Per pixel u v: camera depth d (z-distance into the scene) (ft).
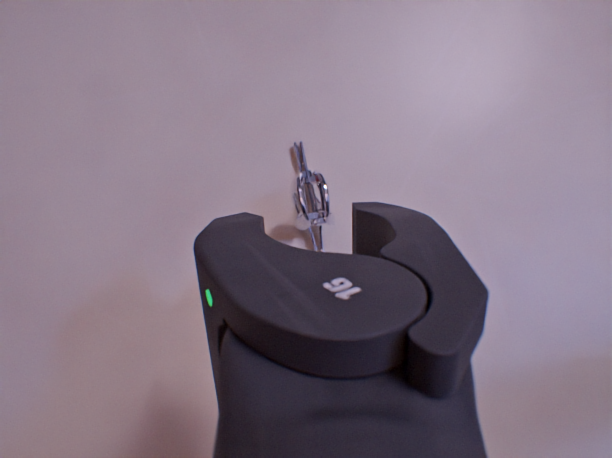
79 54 1.156
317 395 0.319
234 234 0.512
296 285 0.390
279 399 0.318
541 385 0.999
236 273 0.415
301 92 1.132
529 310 1.030
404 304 0.354
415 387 0.321
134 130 1.116
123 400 0.999
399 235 0.478
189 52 1.155
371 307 0.352
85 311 1.036
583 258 1.051
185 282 1.047
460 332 0.317
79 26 1.171
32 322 1.032
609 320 1.024
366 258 0.431
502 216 1.071
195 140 1.110
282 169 1.095
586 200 1.077
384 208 0.602
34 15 1.179
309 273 0.409
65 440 0.984
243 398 0.329
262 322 0.346
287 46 1.156
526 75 1.137
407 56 1.149
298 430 0.285
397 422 0.286
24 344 1.023
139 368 1.012
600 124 1.112
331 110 1.123
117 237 1.067
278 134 1.112
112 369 1.012
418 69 1.142
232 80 1.139
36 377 1.009
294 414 0.303
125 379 1.007
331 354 0.324
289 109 1.124
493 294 1.037
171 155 1.104
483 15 1.170
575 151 1.099
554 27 1.162
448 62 1.145
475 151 1.101
